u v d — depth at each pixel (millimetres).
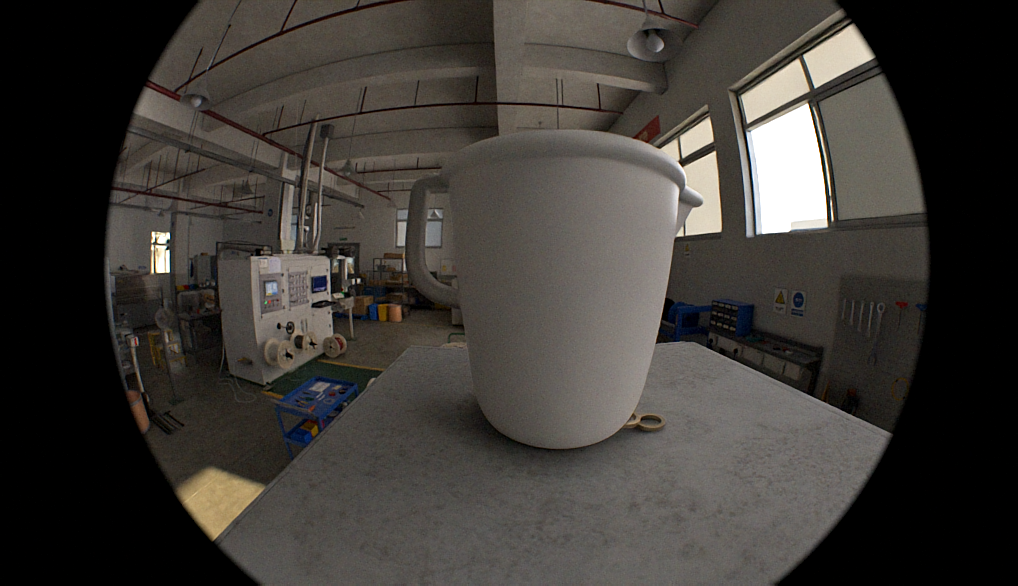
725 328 2245
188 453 1217
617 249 154
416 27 2801
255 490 1303
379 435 186
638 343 172
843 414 133
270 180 5880
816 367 1266
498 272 169
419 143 6177
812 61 1150
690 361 347
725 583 51
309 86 3172
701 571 63
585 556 89
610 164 147
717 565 63
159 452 944
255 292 3094
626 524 107
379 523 101
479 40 3202
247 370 3036
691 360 350
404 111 5206
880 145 771
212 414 1984
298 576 51
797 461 110
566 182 149
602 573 77
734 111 2198
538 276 159
